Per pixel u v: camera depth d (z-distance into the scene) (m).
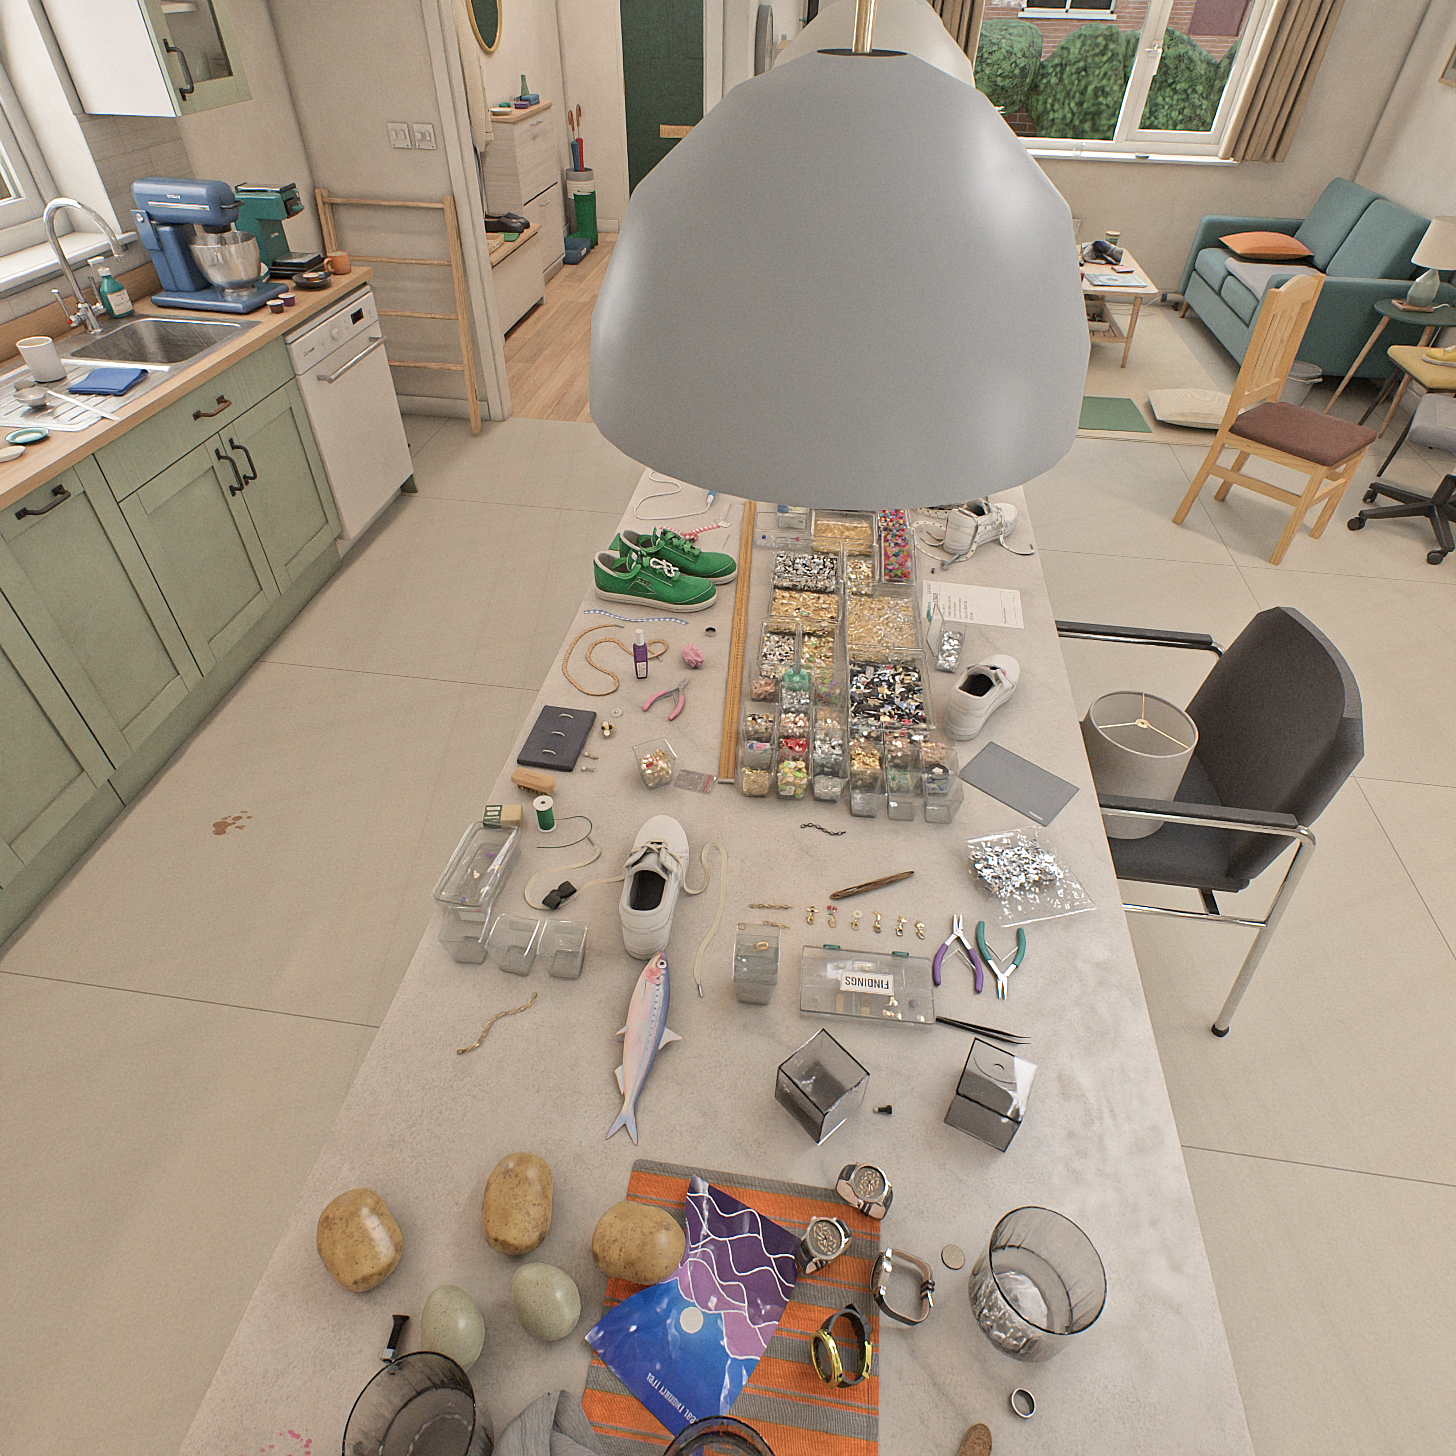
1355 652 3.047
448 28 3.398
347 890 2.223
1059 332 0.434
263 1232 1.633
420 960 1.202
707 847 1.358
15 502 1.947
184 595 2.494
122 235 2.829
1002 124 0.428
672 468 0.454
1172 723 1.777
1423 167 4.752
